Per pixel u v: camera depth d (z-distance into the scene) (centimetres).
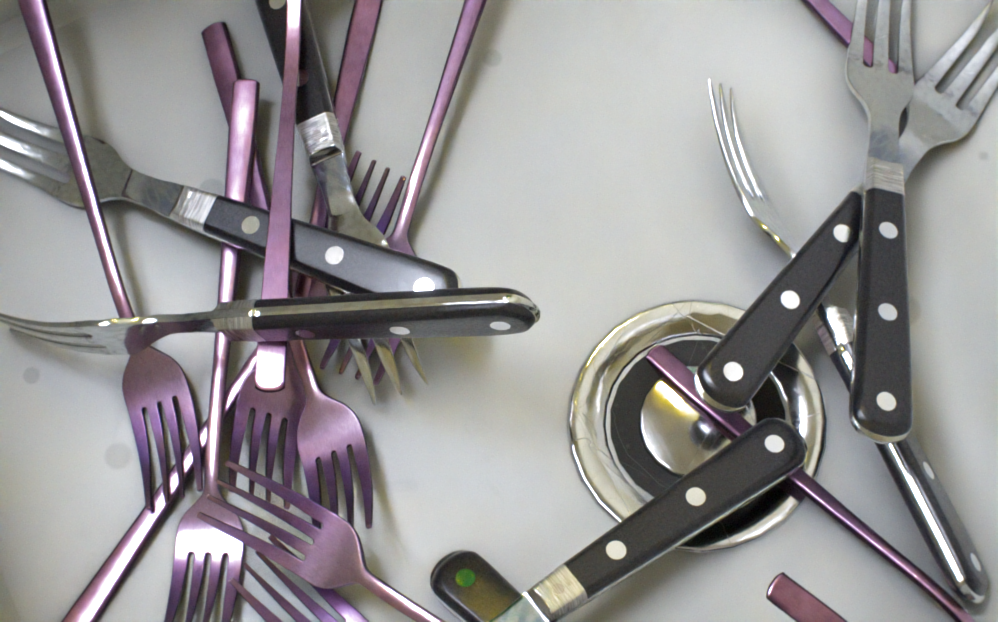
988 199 79.1
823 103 80.6
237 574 74.4
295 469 76.2
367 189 79.8
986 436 76.0
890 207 75.1
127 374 76.7
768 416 76.4
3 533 75.6
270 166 80.3
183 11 82.6
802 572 74.5
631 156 80.1
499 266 78.7
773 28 81.8
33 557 75.2
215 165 80.3
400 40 81.9
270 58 81.8
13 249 79.3
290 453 75.7
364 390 77.1
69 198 79.5
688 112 80.6
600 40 81.8
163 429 76.8
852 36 80.3
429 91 81.2
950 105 79.9
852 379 71.4
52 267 79.1
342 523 72.4
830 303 76.7
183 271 78.9
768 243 78.7
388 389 77.1
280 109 81.1
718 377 72.8
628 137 80.3
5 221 79.7
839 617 70.1
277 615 74.4
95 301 78.5
